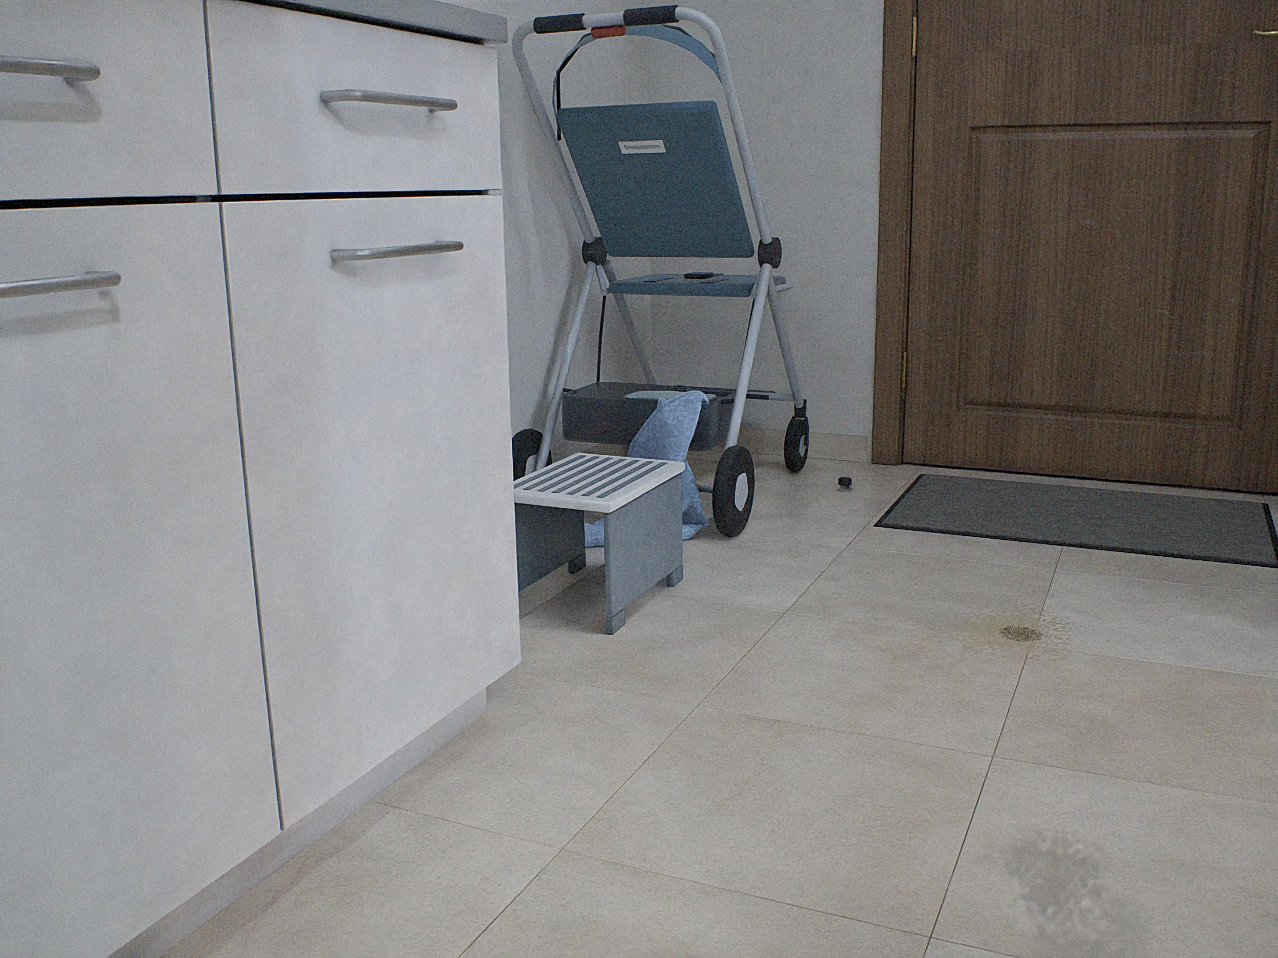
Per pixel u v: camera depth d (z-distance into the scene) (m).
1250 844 1.232
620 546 1.872
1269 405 2.588
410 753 1.438
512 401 2.554
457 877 1.210
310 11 1.088
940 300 2.851
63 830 0.896
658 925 1.124
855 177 2.871
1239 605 1.946
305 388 1.115
